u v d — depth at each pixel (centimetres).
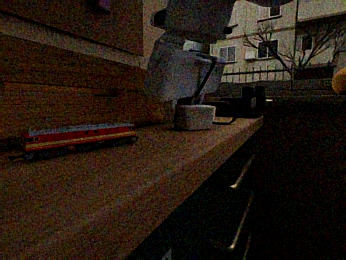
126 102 31.7
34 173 12.8
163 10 30.4
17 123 18.9
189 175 16.0
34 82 20.0
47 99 21.2
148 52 92.5
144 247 16.0
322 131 69.9
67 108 23.2
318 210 72.7
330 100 61.0
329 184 70.2
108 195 9.7
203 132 30.4
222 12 26.7
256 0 24.7
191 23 27.0
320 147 70.6
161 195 12.4
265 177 81.3
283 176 77.8
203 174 18.8
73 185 10.9
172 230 20.1
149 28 92.2
